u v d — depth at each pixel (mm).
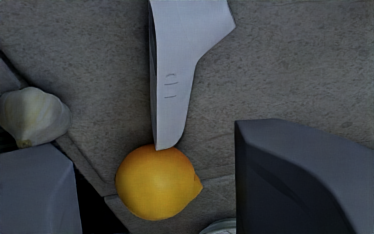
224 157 449
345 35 333
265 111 396
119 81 342
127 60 325
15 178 90
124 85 346
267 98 382
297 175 87
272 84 368
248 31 318
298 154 92
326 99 393
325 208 78
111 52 317
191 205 585
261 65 348
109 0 282
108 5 285
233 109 388
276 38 327
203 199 576
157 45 262
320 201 80
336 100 396
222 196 576
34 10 281
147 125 391
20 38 297
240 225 126
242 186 116
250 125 119
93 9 286
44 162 98
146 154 384
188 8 264
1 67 310
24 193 81
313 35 329
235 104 383
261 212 102
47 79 331
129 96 357
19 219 71
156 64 276
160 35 260
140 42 313
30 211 73
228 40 322
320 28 324
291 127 115
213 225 614
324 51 344
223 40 322
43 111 318
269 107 392
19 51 306
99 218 2833
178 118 326
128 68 332
